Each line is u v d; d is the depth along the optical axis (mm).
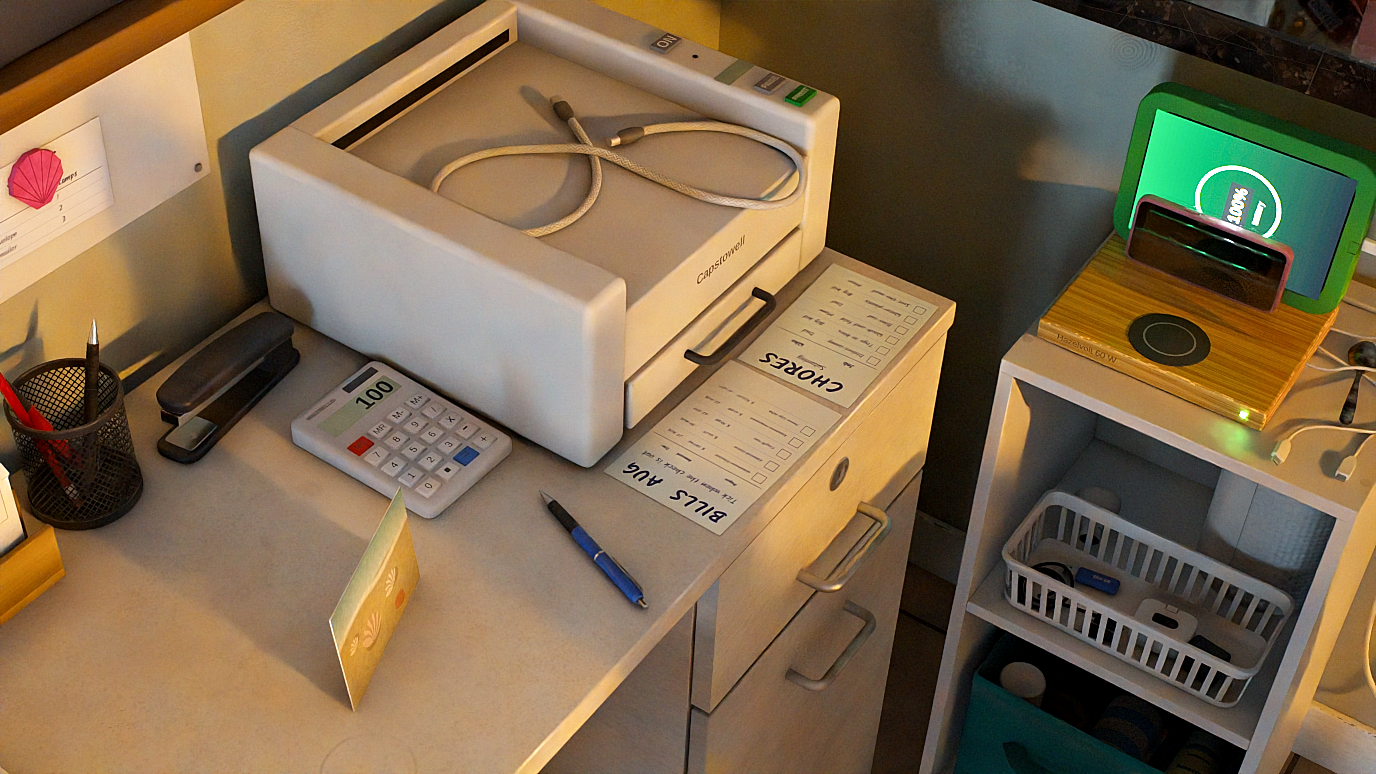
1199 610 1869
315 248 1447
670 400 1476
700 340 1471
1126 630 1856
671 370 1447
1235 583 1829
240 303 1565
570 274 1326
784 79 1530
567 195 1460
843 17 1985
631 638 1286
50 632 1269
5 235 1298
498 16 1601
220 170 1475
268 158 1424
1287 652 1669
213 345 1418
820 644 1660
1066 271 1997
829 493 1510
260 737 1209
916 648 2274
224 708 1226
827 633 1665
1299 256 1671
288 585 1310
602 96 1571
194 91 1402
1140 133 1698
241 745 1204
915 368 1569
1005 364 1676
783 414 1467
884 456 1595
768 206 1456
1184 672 1818
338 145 1479
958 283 2095
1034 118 1914
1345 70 1302
